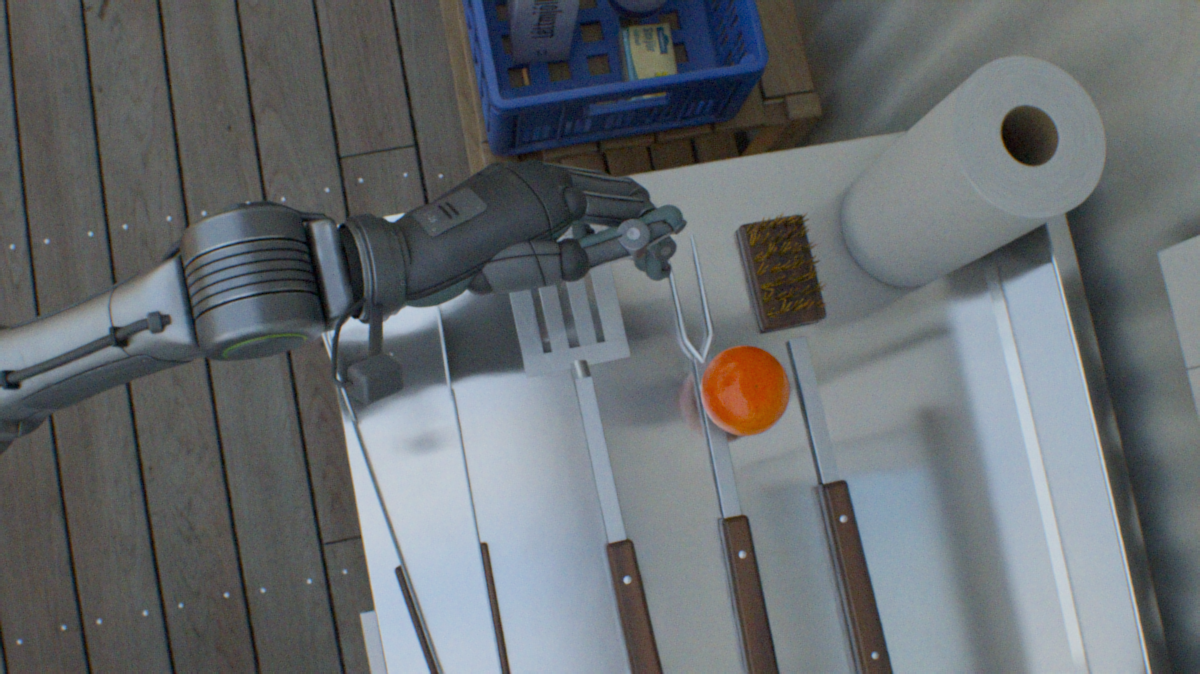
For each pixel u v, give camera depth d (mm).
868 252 910
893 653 896
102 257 1730
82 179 1743
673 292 911
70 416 1690
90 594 1656
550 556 877
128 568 1668
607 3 1339
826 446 904
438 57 1837
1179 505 836
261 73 1801
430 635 858
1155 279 838
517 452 886
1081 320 848
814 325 927
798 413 915
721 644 882
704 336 916
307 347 1747
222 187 1767
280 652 1677
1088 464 853
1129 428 878
